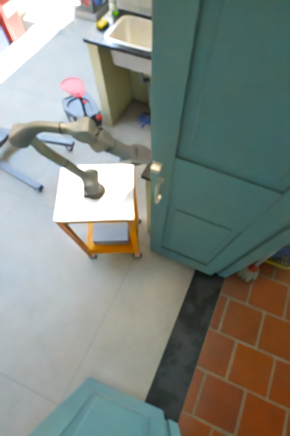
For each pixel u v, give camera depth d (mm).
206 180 796
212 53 448
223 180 759
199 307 1748
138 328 1683
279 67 422
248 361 1606
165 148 738
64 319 1702
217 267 1589
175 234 1379
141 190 2170
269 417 1479
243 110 523
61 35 3191
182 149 725
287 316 1730
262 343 1653
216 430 1449
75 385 1536
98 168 1272
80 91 2178
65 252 1912
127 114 2579
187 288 1805
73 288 1794
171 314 1725
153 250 1889
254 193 753
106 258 1896
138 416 1263
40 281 1813
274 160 609
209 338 1662
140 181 2212
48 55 3003
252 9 369
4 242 1942
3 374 1556
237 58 437
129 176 1252
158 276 1840
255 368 1589
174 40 451
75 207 1170
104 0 3384
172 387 1538
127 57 1801
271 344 1651
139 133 2465
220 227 1065
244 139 590
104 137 840
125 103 2552
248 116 531
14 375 1555
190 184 856
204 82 508
